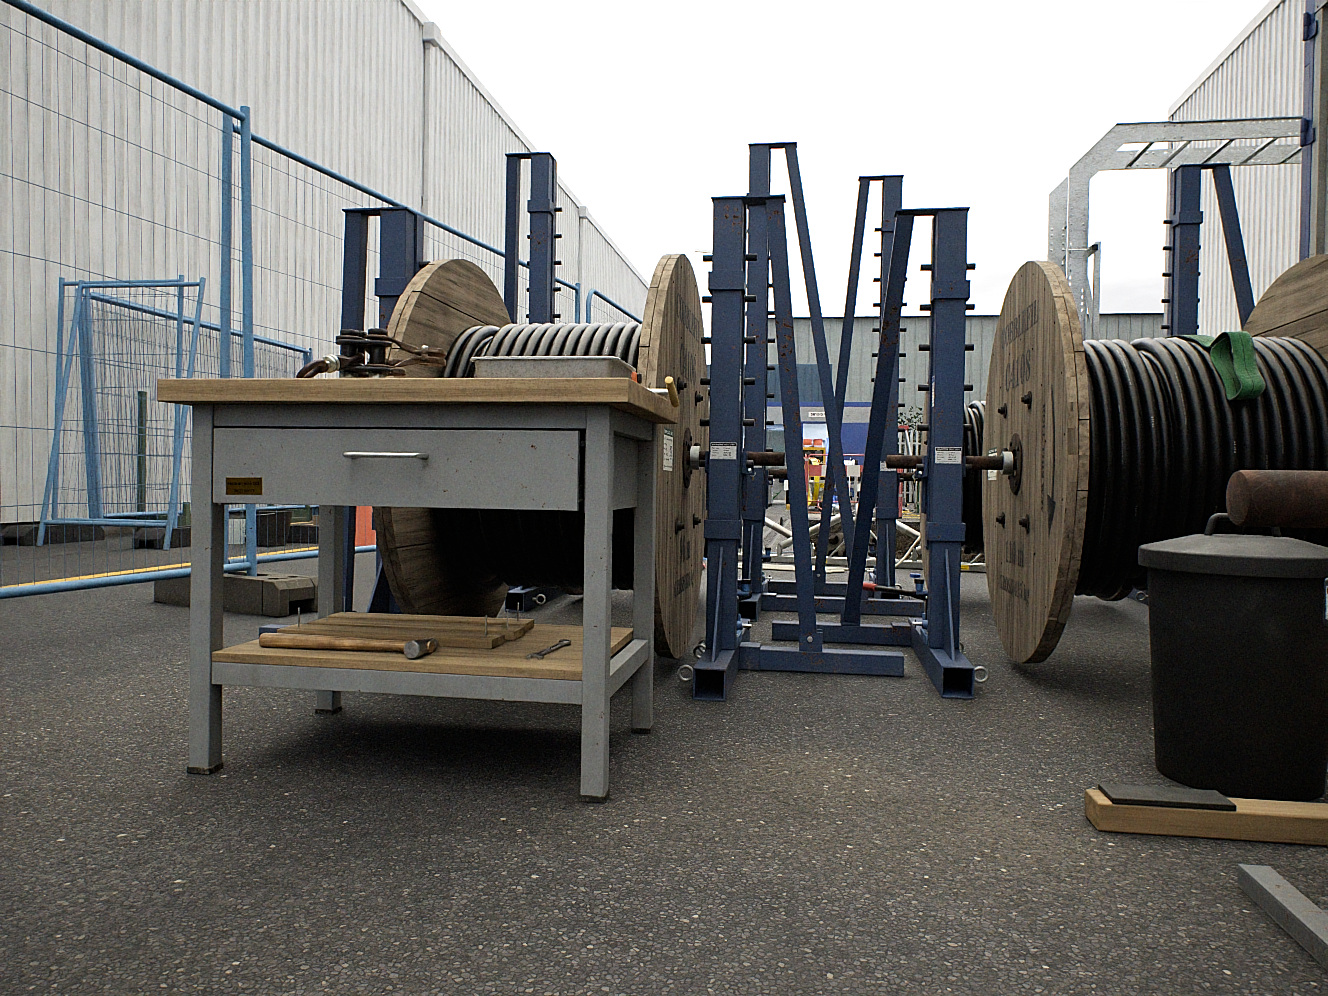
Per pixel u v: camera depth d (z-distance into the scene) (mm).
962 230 2618
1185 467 2350
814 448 18699
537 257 4034
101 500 7595
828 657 2670
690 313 2769
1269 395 2359
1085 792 1540
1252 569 1602
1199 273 4120
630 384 1524
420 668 1623
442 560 2627
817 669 2675
